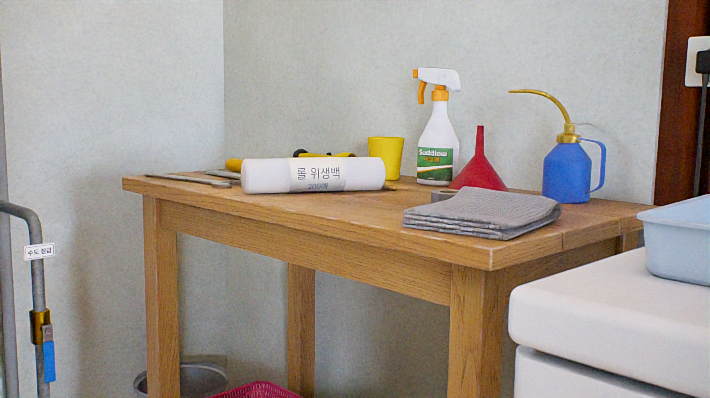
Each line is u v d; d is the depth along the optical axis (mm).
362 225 968
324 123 1740
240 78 1966
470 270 881
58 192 1730
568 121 1191
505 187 1279
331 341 1794
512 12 1341
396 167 1452
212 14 1974
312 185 1239
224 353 2132
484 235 876
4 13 1600
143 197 1454
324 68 1722
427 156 1372
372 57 1607
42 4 1655
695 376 546
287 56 1816
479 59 1403
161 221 1435
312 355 1778
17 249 1677
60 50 1695
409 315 1597
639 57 1179
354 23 1637
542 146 1321
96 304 1830
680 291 649
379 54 1591
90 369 1839
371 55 1608
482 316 877
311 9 1736
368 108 1630
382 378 1676
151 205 1433
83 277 1798
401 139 1444
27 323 1713
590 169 1183
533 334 645
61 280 1759
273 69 1861
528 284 666
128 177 1439
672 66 1152
